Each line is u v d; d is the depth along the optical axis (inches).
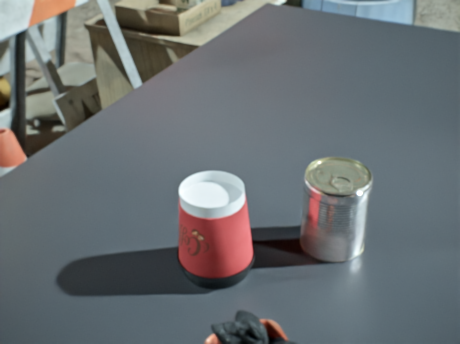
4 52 90.66
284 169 34.26
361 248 28.20
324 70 44.91
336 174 26.76
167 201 32.02
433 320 24.91
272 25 52.67
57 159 35.64
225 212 24.25
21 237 29.85
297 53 47.59
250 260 26.82
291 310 25.53
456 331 24.41
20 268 28.02
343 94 41.67
